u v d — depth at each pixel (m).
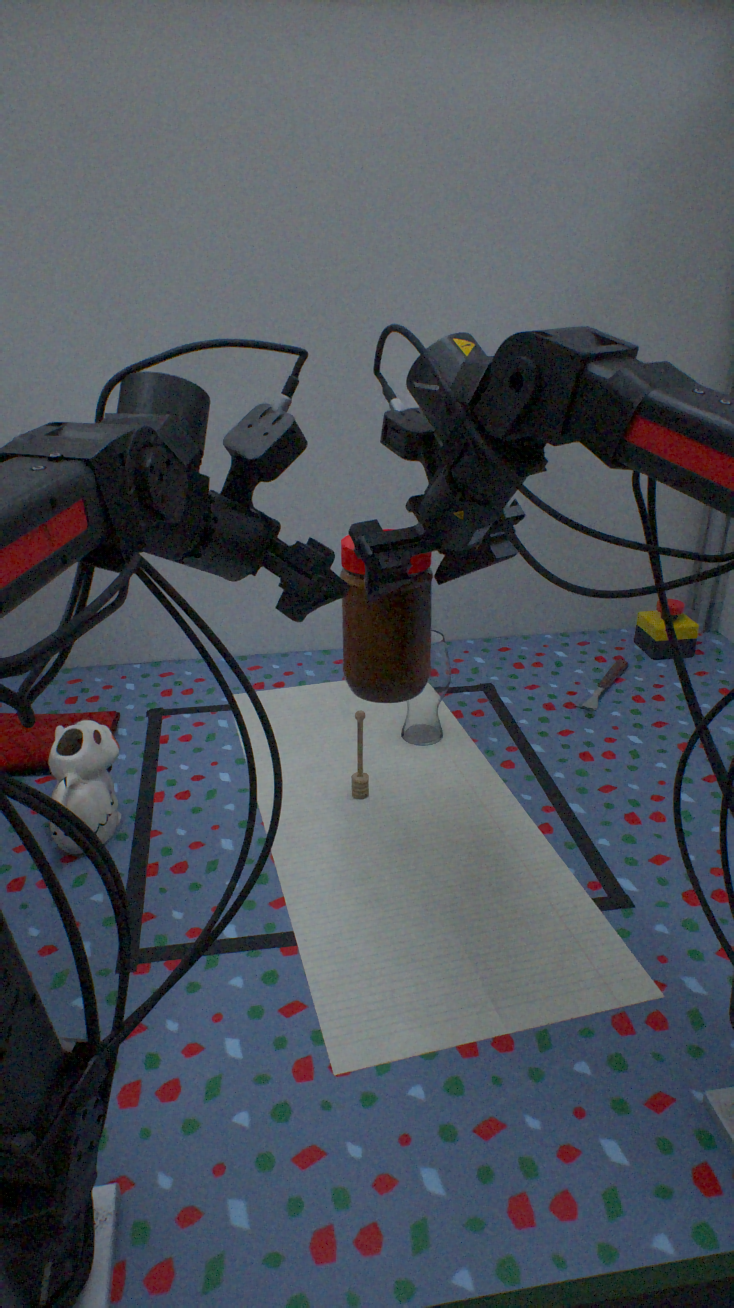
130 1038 0.693
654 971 0.754
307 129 1.046
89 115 1.006
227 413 1.174
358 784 0.978
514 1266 0.539
